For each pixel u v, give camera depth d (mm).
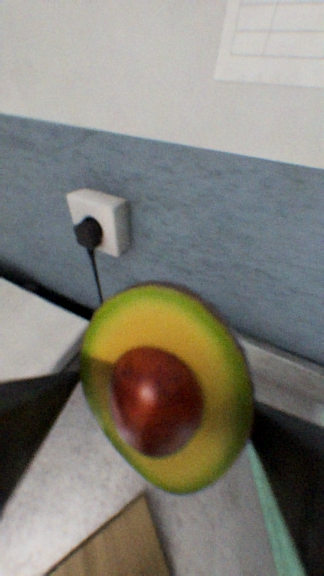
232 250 262
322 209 193
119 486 245
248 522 233
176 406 56
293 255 232
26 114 271
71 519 223
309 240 215
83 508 230
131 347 68
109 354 72
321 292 245
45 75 229
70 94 230
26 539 210
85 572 193
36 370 339
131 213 297
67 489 240
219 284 307
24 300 449
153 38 171
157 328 63
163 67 180
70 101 235
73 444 271
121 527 215
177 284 63
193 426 59
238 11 143
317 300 253
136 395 56
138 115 213
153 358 61
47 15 194
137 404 56
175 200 254
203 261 294
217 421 65
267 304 291
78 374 82
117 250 304
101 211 266
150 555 204
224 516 235
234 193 219
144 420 55
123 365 64
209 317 57
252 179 203
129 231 318
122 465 260
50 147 288
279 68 151
